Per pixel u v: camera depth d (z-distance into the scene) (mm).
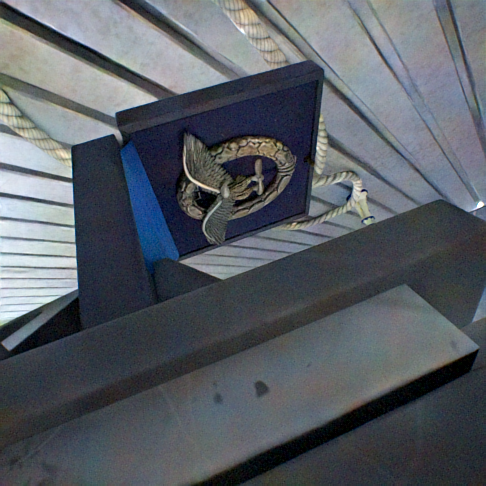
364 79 244
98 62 183
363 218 432
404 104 286
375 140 329
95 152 93
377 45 233
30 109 194
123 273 65
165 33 174
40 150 225
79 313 61
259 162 130
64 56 170
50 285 461
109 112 211
